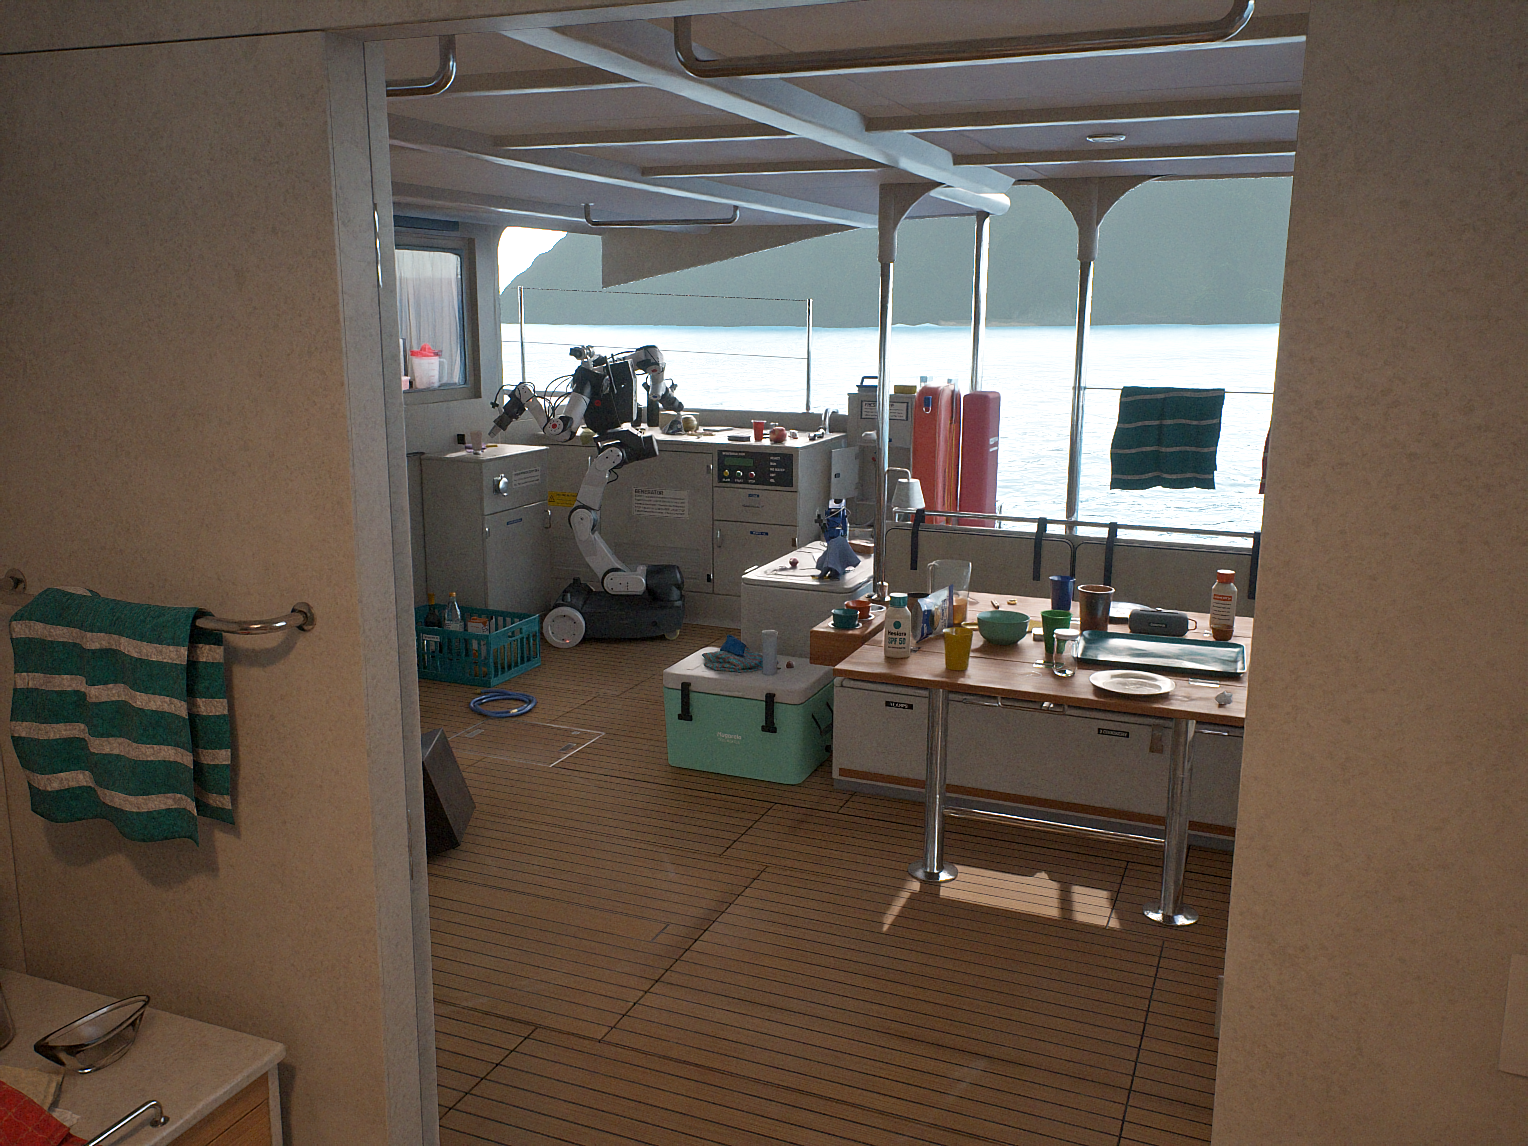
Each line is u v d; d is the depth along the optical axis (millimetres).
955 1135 2595
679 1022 2989
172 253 1391
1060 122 2776
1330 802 1039
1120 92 2545
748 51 2143
